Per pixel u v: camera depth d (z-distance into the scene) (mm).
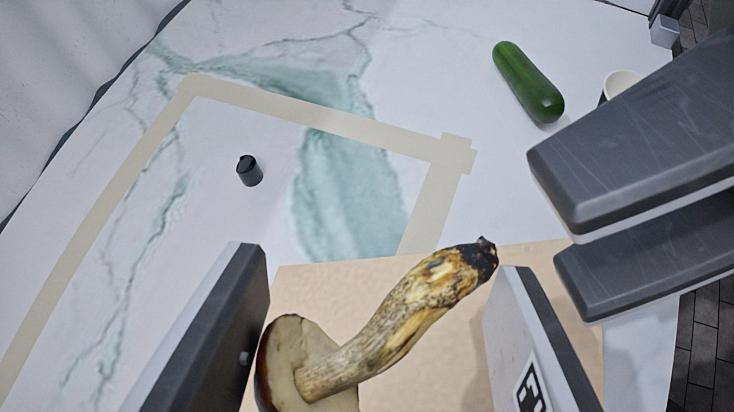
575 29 582
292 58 584
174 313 407
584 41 567
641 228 94
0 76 427
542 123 471
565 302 228
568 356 65
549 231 422
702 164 55
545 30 583
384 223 442
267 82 563
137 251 446
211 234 450
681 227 88
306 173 481
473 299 262
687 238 86
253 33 623
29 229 473
